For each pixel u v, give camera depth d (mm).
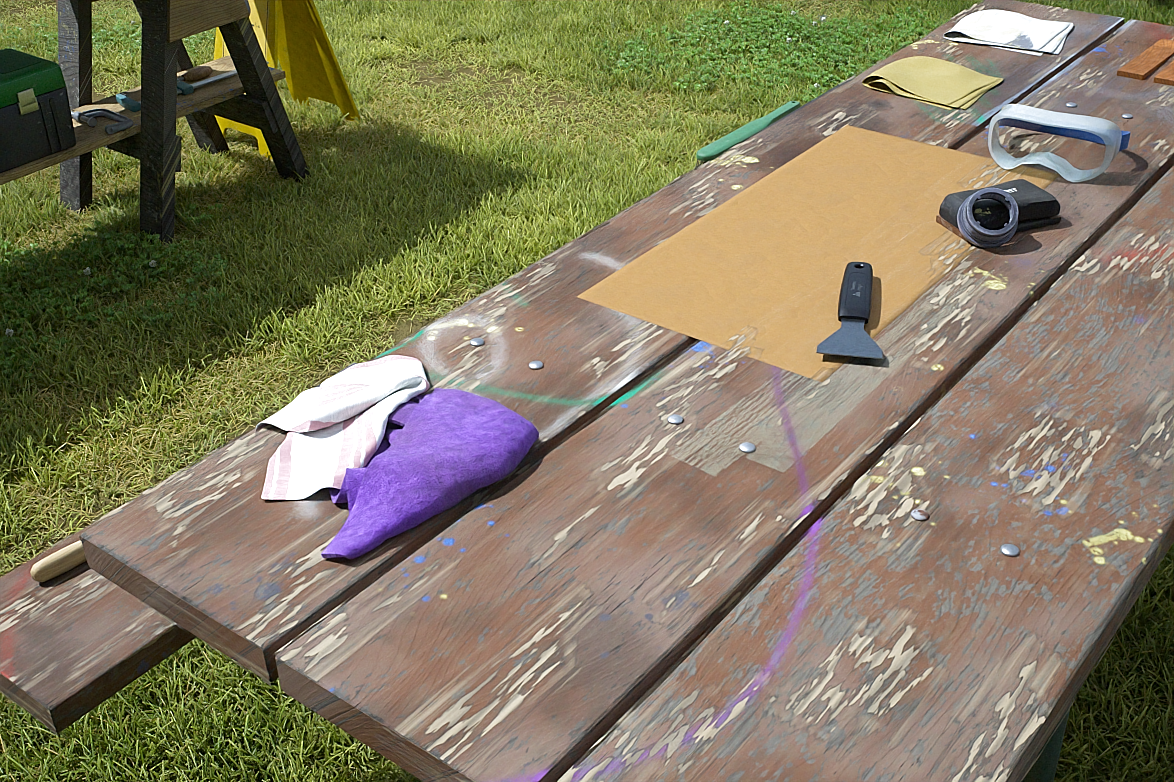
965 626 1001
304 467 1192
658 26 4651
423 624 1020
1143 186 1662
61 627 1546
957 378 1319
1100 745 1888
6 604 1525
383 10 4825
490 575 1066
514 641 1002
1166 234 1537
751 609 1024
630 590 1046
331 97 3981
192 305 2999
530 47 4465
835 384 1289
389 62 4451
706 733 919
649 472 1177
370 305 3004
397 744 937
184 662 2017
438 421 1198
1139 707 1946
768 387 1288
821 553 1136
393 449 1167
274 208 3482
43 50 4644
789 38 4311
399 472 1129
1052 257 1497
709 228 1584
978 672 1014
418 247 3208
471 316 1422
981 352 1354
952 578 1105
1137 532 1088
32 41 4638
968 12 2253
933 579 1047
